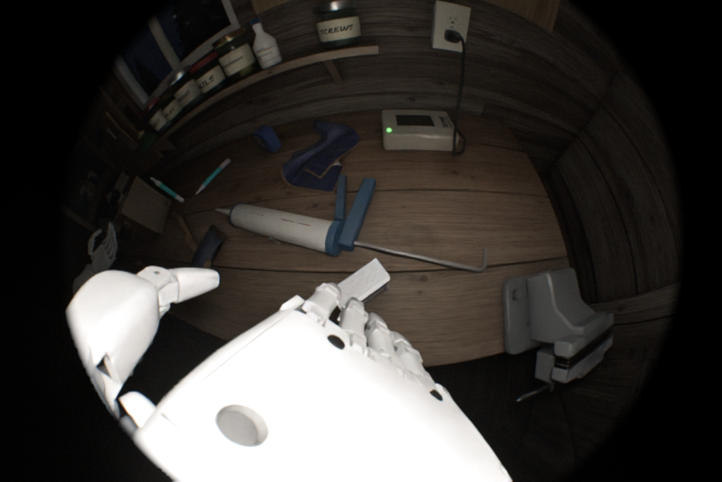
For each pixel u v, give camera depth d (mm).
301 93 360
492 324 219
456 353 211
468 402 770
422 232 283
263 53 181
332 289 110
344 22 154
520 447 316
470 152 341
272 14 134
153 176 475
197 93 212
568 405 230
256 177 364
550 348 147
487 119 393
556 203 528
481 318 225
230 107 342
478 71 272
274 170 364
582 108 211
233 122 396
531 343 184
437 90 353
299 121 434
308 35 212
